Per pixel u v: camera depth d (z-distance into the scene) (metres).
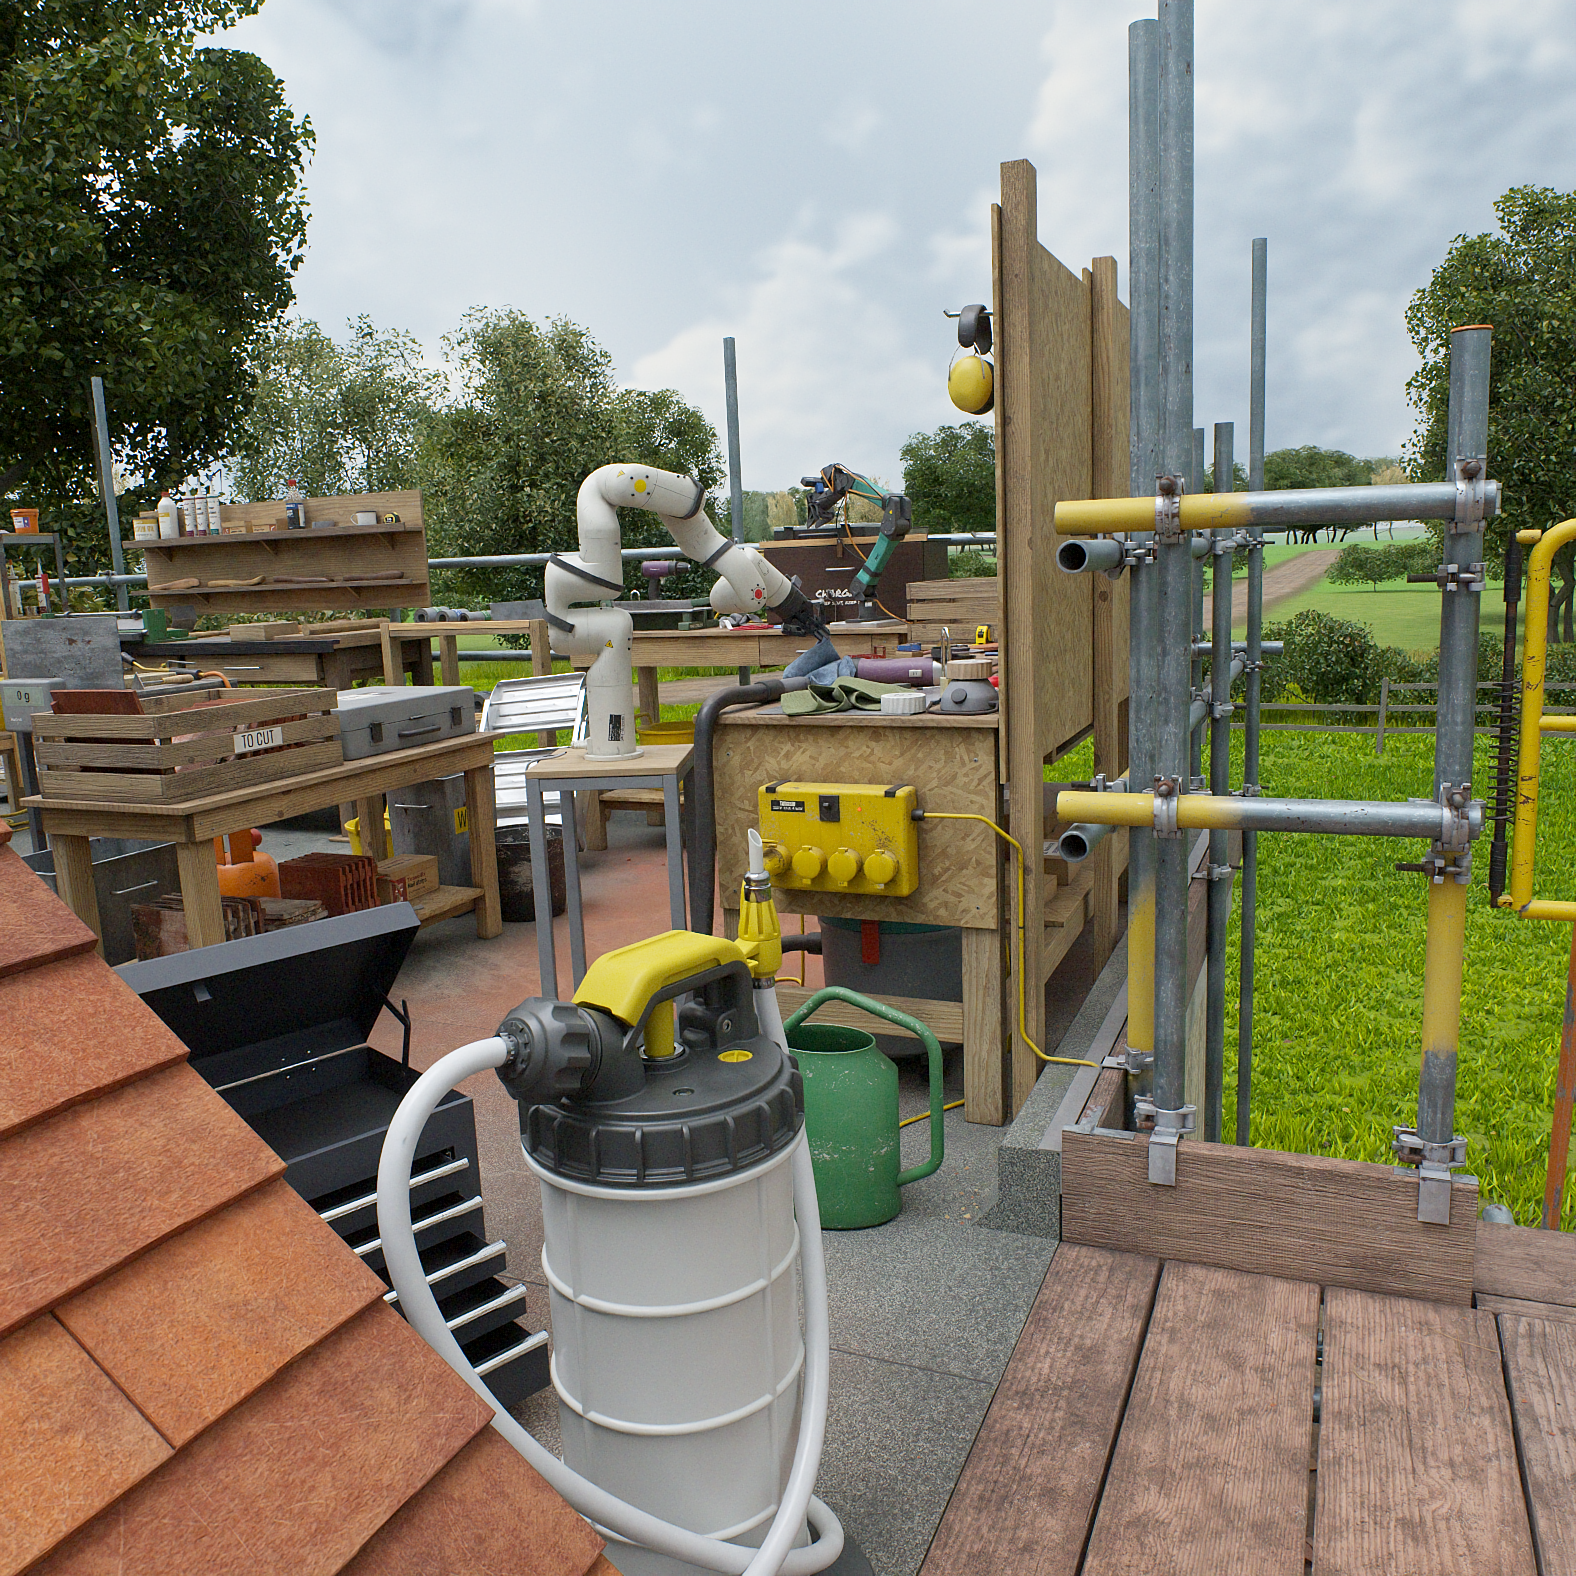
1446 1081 1.847
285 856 5.236
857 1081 2.108
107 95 28.063
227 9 31.412
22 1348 0.648
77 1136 0.748
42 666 3.835
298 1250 0.783
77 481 36.576
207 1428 0.671
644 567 5.322
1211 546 3.404
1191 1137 4.346
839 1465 1.587
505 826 4.299
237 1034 1.910
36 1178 0.712
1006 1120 2.534
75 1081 0.764
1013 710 2.343
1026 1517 1.485
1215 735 3.466
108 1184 0.734
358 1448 0.713
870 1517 1.497
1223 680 3.433
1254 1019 9.776
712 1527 1.231
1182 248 1.797
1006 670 2.332
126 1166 0.749
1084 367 2.910
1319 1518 1.459
